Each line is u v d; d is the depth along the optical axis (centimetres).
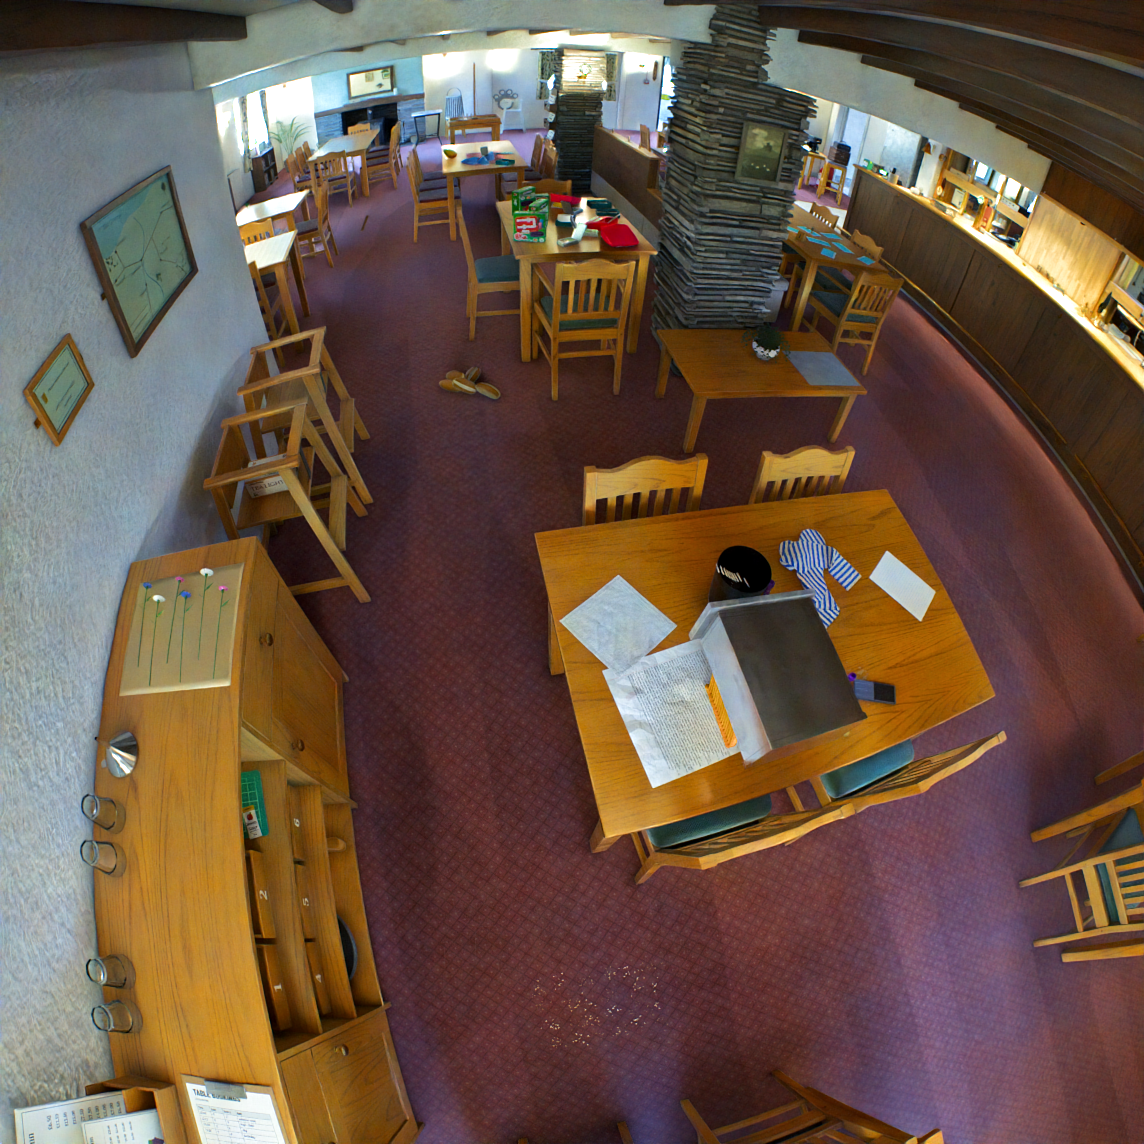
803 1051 120.9
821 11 104.1
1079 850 150.6
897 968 136.0
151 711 97.5
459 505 250.7
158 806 85.3
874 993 131.3
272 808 112.4
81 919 61.9
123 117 80.2
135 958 63.7
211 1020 60.5
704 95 174.6
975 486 284.0
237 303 204.4
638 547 147.5
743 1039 126.4
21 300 63.9
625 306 256.9
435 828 169.9
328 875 126.1
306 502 173.9
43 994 41.2
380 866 159.9
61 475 88.5
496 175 498.2
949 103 184.3
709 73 167.2
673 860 111.8
